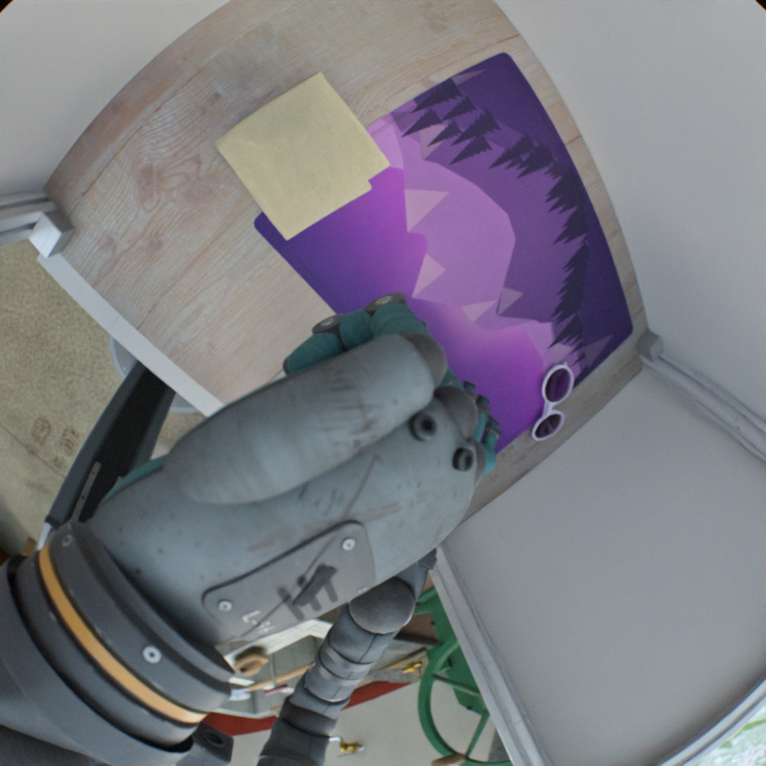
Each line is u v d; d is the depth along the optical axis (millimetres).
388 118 325
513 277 457
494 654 464
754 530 315
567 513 564
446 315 461
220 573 64
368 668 327
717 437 441
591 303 510
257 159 316
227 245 357
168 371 408
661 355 567
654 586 388
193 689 51
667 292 455
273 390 76
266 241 366
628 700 297
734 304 320
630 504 496
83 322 973
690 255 352
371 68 293
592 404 627
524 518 612
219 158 307
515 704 370
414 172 363
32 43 60
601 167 394
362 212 374
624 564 443
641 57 185
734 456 401
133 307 355
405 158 353
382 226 387
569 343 536
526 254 445
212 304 383
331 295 413
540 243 441
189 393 429
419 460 85
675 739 200
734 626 256
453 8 259
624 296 521
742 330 328
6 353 893
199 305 379
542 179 396
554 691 377
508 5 248
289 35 251
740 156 173
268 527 69
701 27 90
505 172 383
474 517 680
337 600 88
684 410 514
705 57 118
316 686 332
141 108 248
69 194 265
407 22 265
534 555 554
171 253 342
